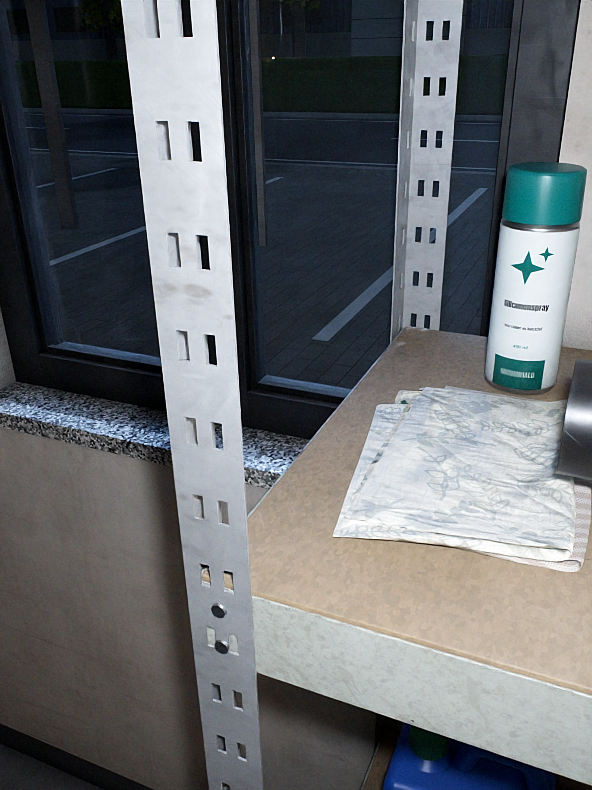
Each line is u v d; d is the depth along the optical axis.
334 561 0.448
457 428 0.584
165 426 1.134
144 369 1.182
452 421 0.595
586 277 0.734
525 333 0.628
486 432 0.577
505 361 0.648
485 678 0.378
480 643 0.385
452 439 0.567
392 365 0.723
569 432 0.405
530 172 0.576
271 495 0.516
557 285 0.609
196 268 0.340
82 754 1.566
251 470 1.019
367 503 0.490
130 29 0.304
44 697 1.530
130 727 1.442
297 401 1.067
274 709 1.232
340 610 0.409
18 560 1.357
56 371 1.247
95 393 1.231
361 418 0.621
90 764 1.570
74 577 1.307
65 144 1.038
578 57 0.658
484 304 0.906
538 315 0.619
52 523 1.267
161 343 0.368
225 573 0.440
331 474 0.540
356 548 0.460
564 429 0.406
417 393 0.658
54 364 1.242
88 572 1.284
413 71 0.706
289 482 0.531
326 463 0.555
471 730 0.398
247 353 1.080
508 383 0.654
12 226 1.151
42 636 1.433
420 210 0.767
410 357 0.741
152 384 1.169
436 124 0.724
